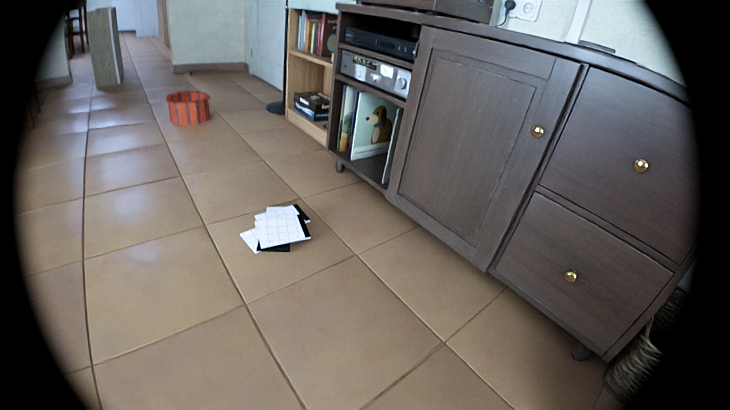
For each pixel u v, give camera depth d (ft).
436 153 3.130
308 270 3.174
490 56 2.427
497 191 2.714
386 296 3.025
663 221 1.761
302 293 2.914
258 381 2.157
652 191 1.790
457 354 2.579
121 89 7.476
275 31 8.386
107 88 7.453
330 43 5.564
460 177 2.969
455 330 2.785
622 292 2.062
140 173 4.249
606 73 1.855
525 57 2.209
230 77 9.620
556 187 2.325
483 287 3.303
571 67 1.974
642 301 1.947
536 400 2.254
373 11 3.346
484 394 2.278
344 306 2.855
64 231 3.033
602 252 2.139
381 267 3.360
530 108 2.308
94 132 5.175
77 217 3.261
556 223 2.386
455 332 2.773
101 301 2.443
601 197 2.072
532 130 2.229
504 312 3.031
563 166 2.245
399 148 3.517
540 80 2.193
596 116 1.978
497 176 2.659
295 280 3.038
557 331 2.879
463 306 3.041
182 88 8.041
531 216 2.547
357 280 3.151
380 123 4.637
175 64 9.295
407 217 4.253
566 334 2.854
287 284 2.983
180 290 2.718
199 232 3.414
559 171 2.279
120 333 2.244
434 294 3.131
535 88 2.225
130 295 2.564
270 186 4.444
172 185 4.115
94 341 2.125
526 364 2.538
